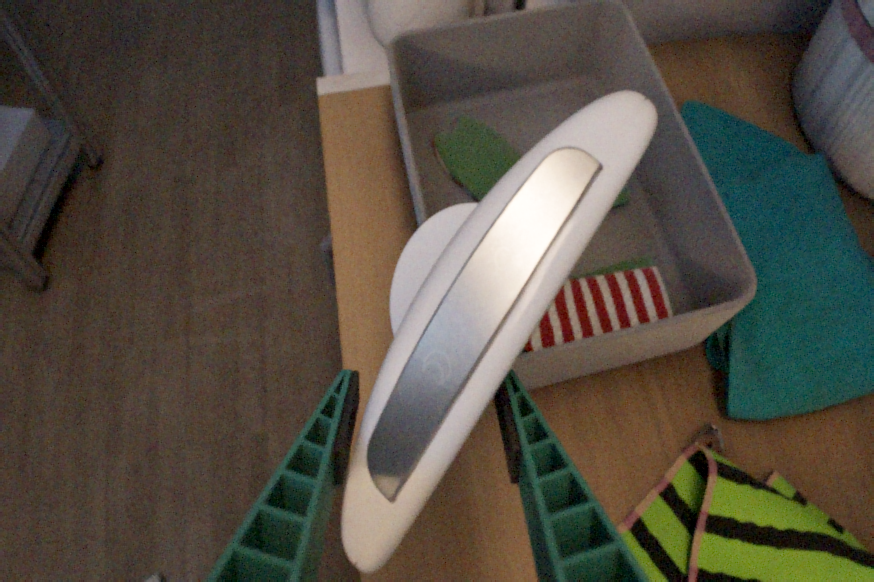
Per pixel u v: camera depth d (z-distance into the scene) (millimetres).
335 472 123
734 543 318
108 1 1874
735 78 495
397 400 123
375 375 374
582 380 374
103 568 1112
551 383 365
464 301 121
